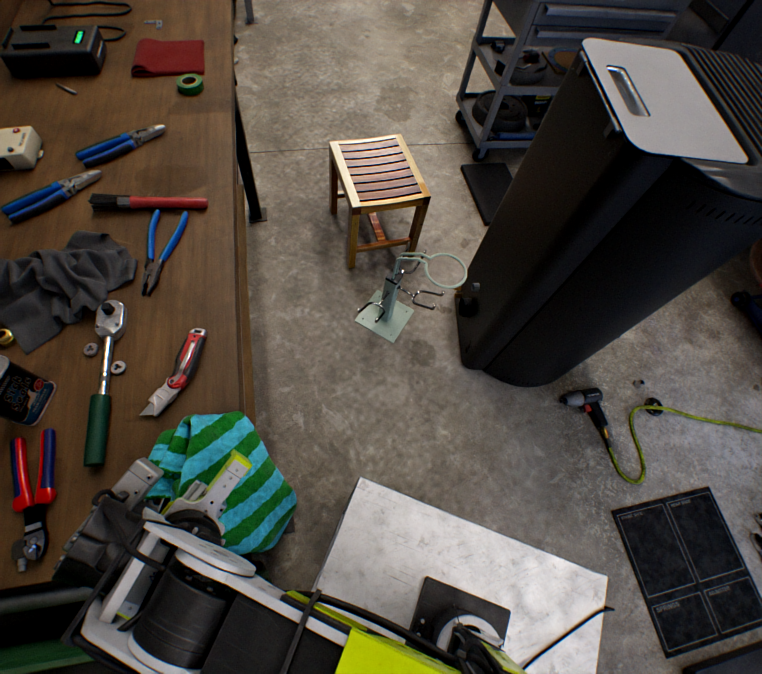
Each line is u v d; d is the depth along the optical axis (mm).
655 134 724
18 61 879
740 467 1609
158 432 586
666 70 841
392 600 600
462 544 645
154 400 593
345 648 216
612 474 1549
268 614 231
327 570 611
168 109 907
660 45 892
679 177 723
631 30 1678
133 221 754
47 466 536
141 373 623
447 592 599
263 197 2018
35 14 1044
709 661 1261
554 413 1642
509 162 2318
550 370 1488
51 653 442
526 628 598
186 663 220
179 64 977
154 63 967
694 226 782
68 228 733
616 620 1321
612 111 780
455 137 2373
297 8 2906
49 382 588
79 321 650
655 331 1877
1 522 512
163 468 518
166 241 739
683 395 1736
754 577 1419
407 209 2069
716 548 1449
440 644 512
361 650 215
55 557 501
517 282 1172
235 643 225
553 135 975
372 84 2541
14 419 539
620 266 940
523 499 1477
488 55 2007
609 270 965
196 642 225
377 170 1623
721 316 1960
